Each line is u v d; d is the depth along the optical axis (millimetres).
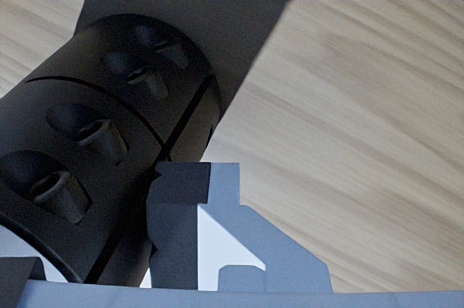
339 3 124
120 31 125
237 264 78
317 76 134
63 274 76
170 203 87
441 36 122
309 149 146
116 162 95
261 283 67
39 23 144
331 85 135
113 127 95
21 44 149
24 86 105
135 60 118
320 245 162
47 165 87
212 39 136
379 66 129
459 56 123
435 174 141
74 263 77
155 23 132
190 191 90
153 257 91
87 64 110
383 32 125
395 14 122
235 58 137
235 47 135
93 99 101
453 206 144
